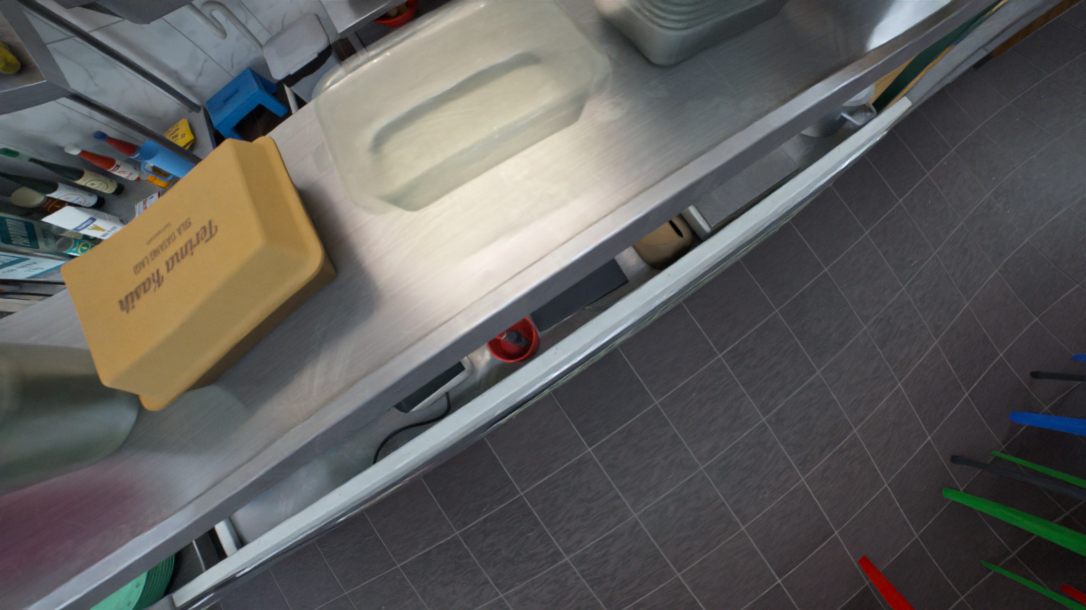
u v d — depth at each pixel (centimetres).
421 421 70.6
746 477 144.2
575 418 151.5
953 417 143.1
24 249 139.5
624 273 74.9
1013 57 181.5
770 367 152.4
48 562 23.6
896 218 163.1
